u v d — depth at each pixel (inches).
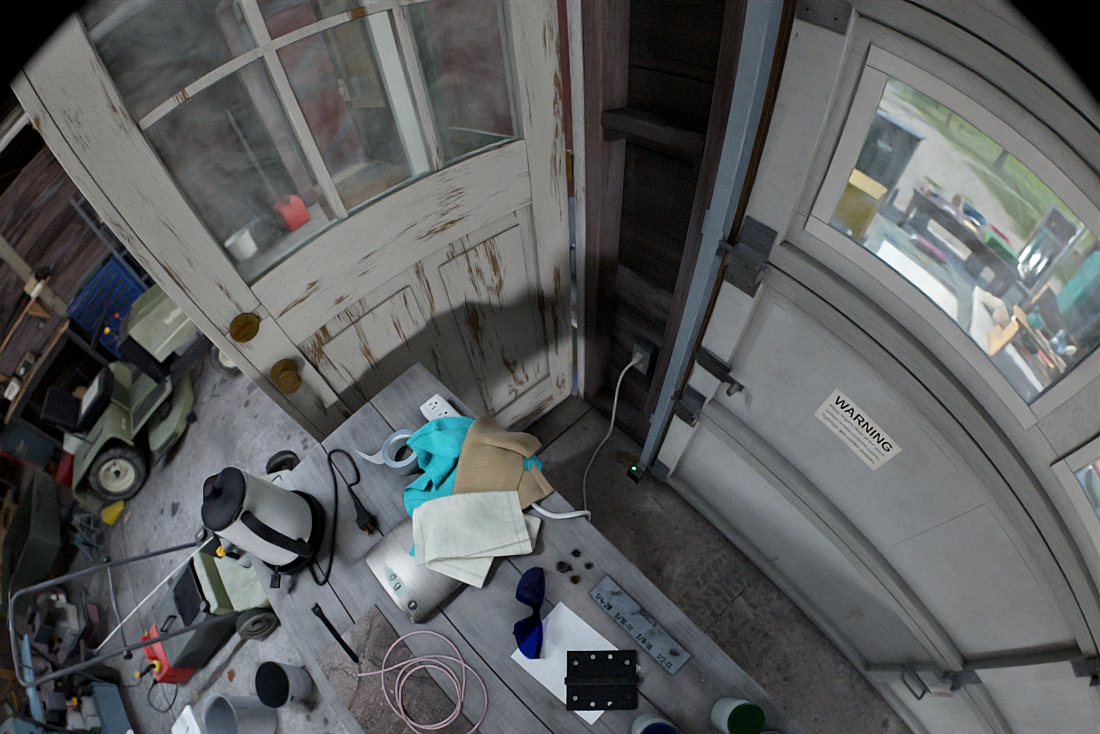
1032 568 15.71
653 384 49.13
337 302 26.92
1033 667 16.31
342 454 31.01
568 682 23.20
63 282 57.77
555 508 28.02
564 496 61.93
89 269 65.40
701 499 57.86
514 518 27.08
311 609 26.29
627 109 23.09
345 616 26.03
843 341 23.09
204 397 79.04
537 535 27.39
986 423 15.05
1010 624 19.35
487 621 25.46
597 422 66.35
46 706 26.53
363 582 26.90
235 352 22.93
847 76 8.82
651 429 49.82
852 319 20.14
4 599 37.24
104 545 65.71
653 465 60.70
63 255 51.60
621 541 58.73
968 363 15.02
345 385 34.48
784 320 26.39
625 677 23.12
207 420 75.73
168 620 48.66
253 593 52.45
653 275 39.55
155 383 67.39
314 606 26.39
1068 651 12.47
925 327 16.54
